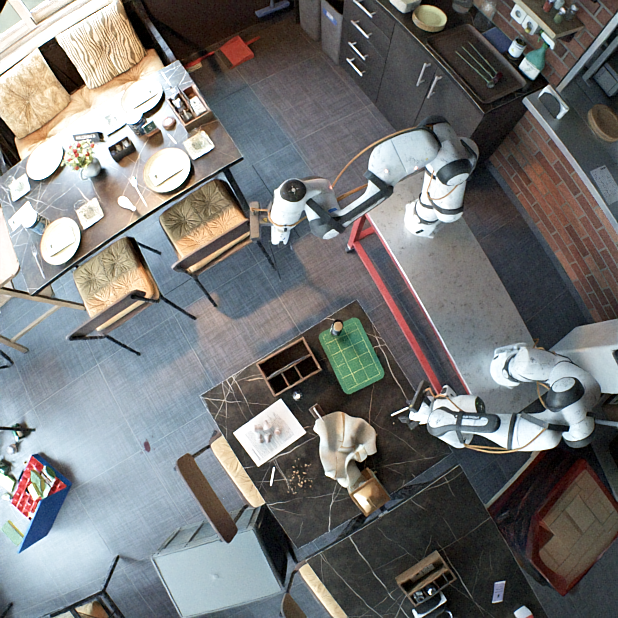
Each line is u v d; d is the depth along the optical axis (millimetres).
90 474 2185
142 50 2044
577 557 1682
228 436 1525
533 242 2429
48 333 2320
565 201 2008
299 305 2356
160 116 1746
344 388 1554
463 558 1444
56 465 2188
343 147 2518
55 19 1717
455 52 1632
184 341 2320
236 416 1538
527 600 1402
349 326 1592
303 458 1514
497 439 1051
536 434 959
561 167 1892
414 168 1011
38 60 1737
